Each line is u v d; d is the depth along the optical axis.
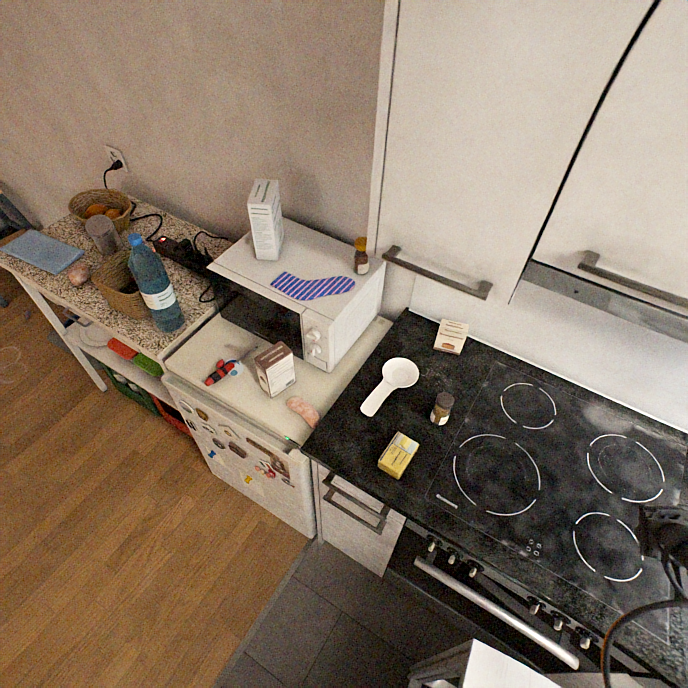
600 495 1.097
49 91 1.728
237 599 1.747
